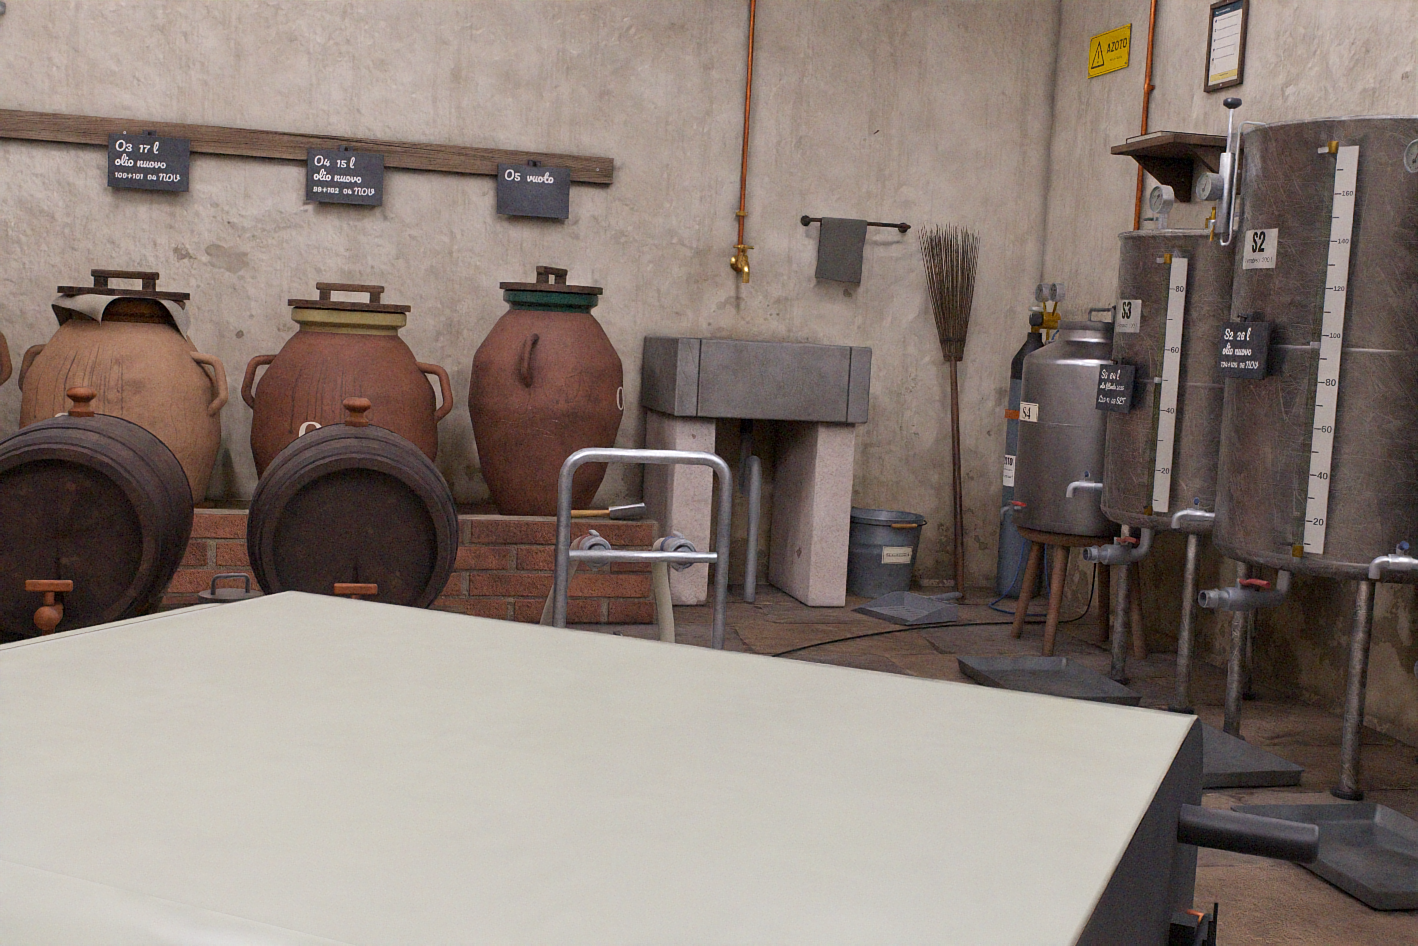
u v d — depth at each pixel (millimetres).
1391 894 2366
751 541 4803
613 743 506
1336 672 3743
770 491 5187
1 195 4527
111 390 4091
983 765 503
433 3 4770
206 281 4689
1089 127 5037
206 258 4683
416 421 4368
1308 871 2547
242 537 4063
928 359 5279
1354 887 2418
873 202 5176
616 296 4997
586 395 4442
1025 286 5339
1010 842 426
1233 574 4175
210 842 392
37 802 416
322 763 466
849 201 5155
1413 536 2899
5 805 412
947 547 5365
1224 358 3127
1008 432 5135
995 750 523
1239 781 3009
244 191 4690
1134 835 442
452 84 4807
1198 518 3245
